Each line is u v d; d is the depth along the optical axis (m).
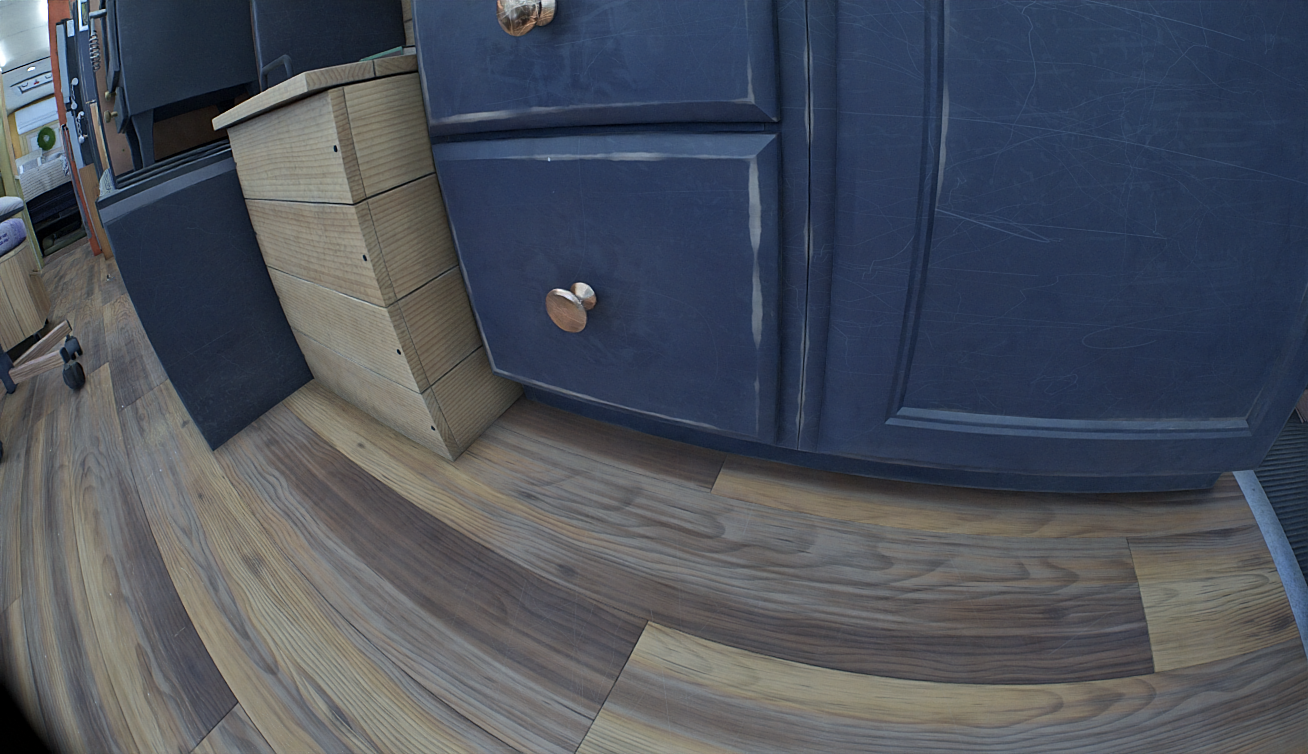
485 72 0.348
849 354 0.330
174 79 0.454
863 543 0.372
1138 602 0.230
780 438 0.411
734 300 0.347
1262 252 0.187
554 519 0.418
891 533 0.377
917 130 0.257
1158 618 0.207
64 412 0.377
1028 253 0.264
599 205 0.357
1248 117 0.169
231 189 0.476
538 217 0.384
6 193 0.907
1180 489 0.312
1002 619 0.269
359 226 0.369
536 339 0.446
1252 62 0.155
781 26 0.280
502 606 0.321
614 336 0.405
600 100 0.322
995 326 0.290
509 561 0.367
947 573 0.325
